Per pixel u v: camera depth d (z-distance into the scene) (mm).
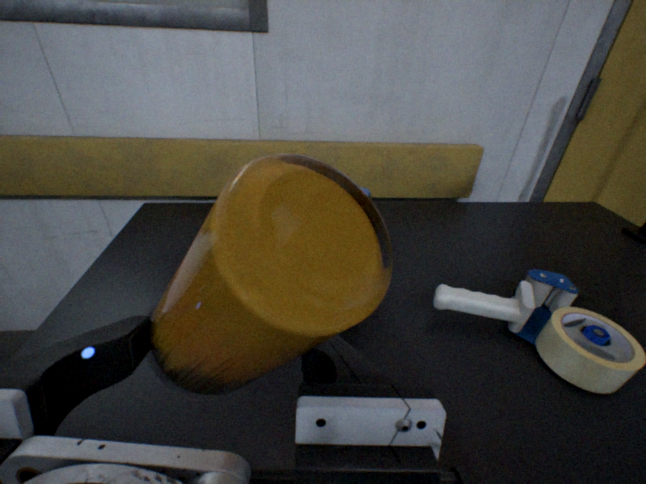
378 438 94
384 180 895
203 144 810
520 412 386
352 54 758
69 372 127
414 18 728
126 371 147
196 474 74
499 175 954
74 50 718
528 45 773
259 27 714
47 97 764
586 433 368
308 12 709
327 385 100
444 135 878
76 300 512
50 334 455
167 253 627
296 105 811
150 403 378
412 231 735
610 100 853
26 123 792
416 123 855
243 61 751
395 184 904
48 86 752
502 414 383
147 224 715
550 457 345
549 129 889
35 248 983
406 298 546
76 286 539
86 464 66
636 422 381
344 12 713
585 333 426
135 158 817
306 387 99
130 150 805
